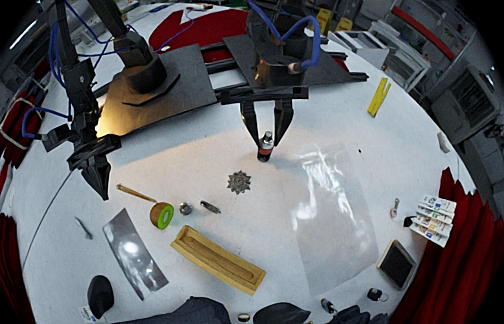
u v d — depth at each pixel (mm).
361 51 1034
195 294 258
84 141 212
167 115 369
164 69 394
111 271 260
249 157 367
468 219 147
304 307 247
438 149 394
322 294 256
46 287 186
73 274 236
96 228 295
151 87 389
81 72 171
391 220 307
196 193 336
